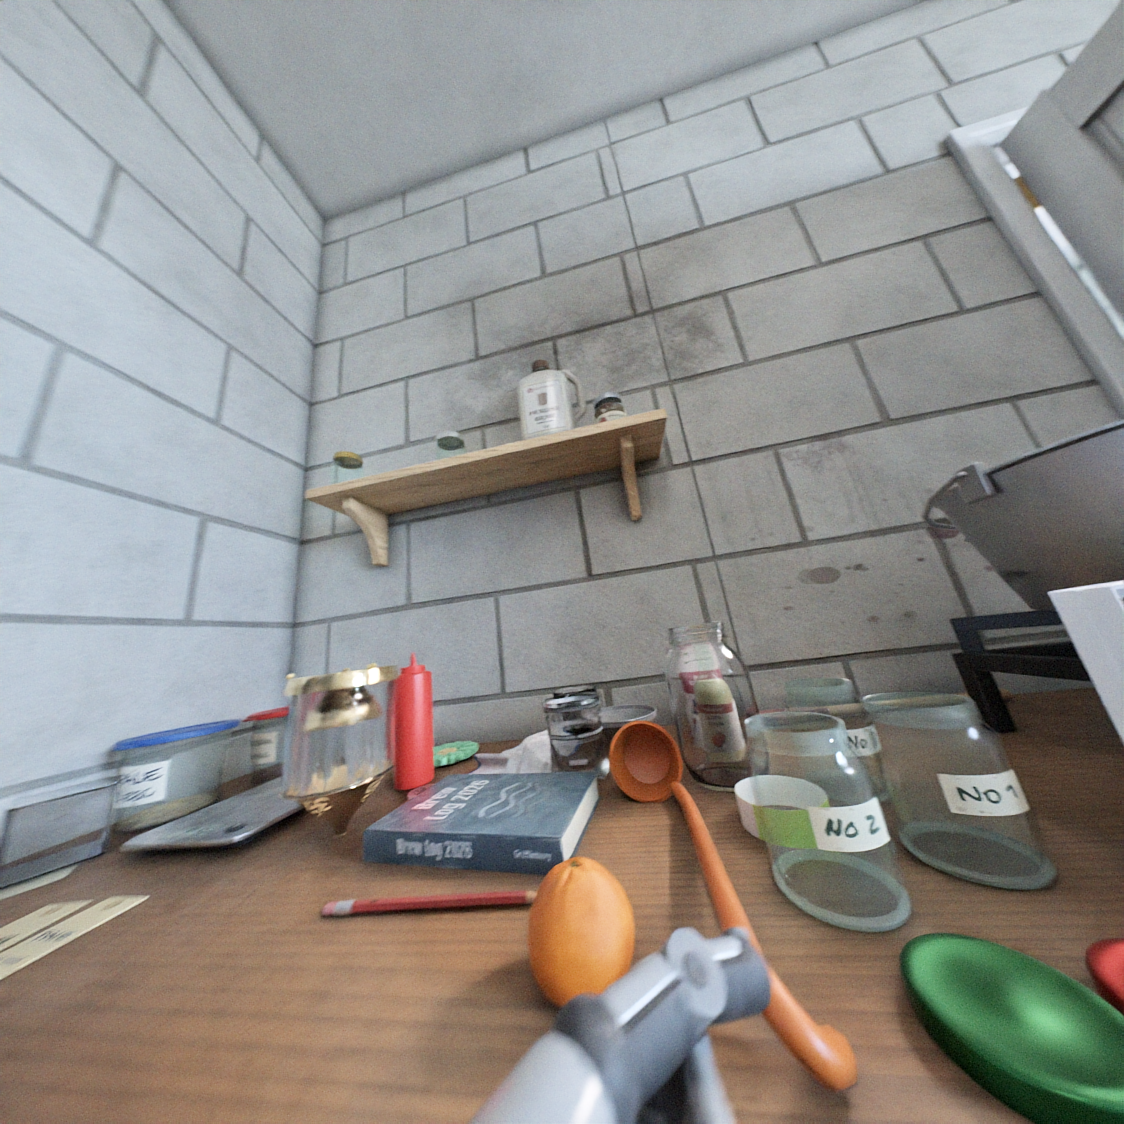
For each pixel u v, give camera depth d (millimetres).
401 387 999
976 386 703
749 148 960
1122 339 661
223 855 373
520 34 930
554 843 273
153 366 681
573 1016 70
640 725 402
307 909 268
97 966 238
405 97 1008
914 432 705
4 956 258
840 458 721
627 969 172
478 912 242
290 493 932
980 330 727
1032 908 190
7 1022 204
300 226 1138
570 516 806
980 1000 141
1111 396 649
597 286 949
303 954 225
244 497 811
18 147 555
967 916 191
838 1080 120
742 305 850
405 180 1181
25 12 589
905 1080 129
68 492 544
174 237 758
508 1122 55
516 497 847
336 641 847
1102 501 307
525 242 1041
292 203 1119
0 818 442
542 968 168
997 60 874
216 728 536
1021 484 348
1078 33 848
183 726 633
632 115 1081
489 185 1133
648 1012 72
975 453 675
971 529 417
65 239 590
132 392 643
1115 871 207
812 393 765
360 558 889
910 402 720
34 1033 195
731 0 921
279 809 434
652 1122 84
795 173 911
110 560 577
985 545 409
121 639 574
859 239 831
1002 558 395
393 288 1104
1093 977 145
